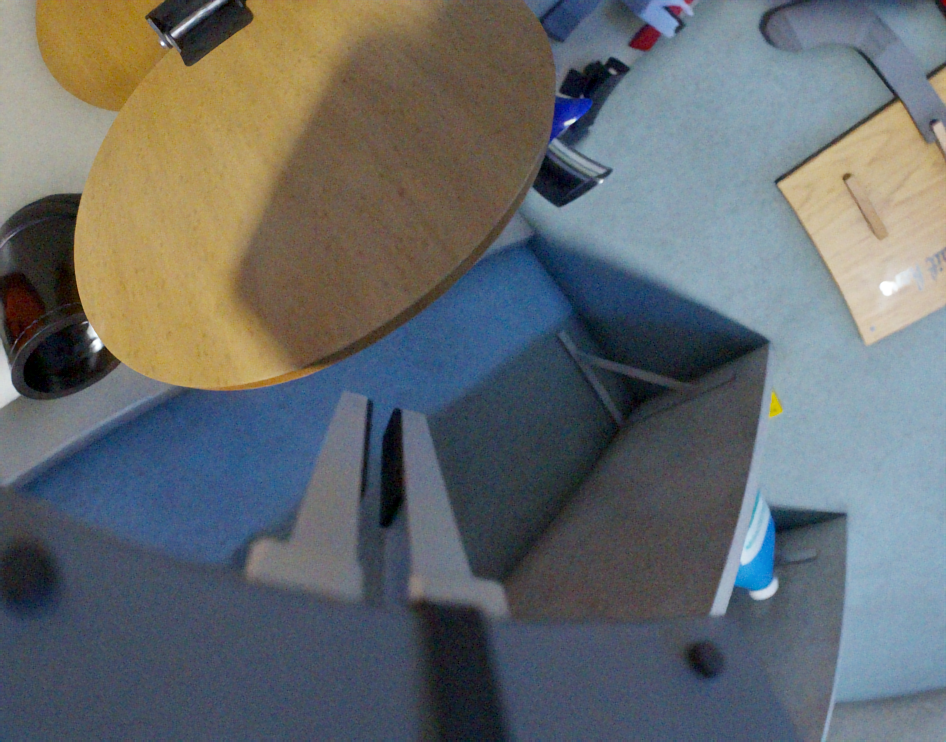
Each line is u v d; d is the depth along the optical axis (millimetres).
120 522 269
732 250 521
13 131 102
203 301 110
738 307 552
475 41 113
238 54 125
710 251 543
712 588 237
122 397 281
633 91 495
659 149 517
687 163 503
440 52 113
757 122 413
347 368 450
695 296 589
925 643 464
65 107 120
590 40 368
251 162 115
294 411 399
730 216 500
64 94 114
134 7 100
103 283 117
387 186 108
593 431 639
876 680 572
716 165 479
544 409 596
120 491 278
